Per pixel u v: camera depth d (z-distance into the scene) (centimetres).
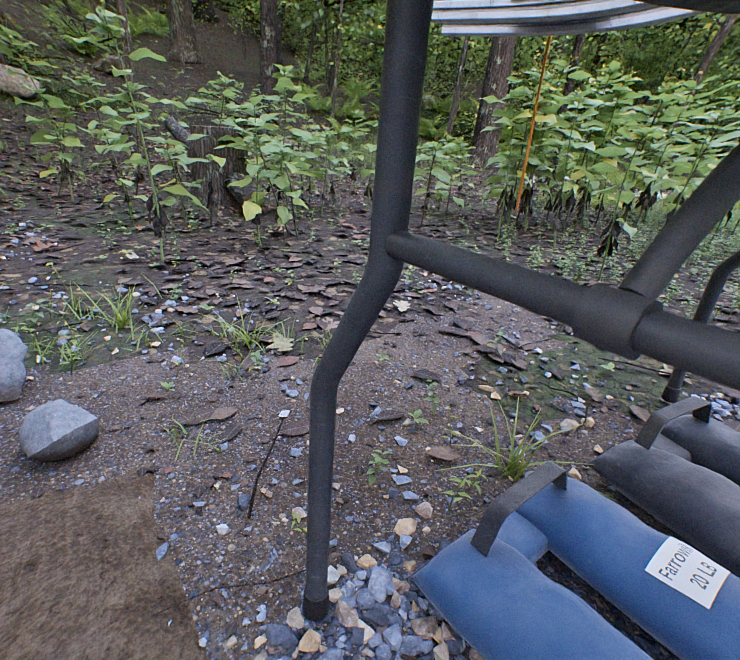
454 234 269.3
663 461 71.5
